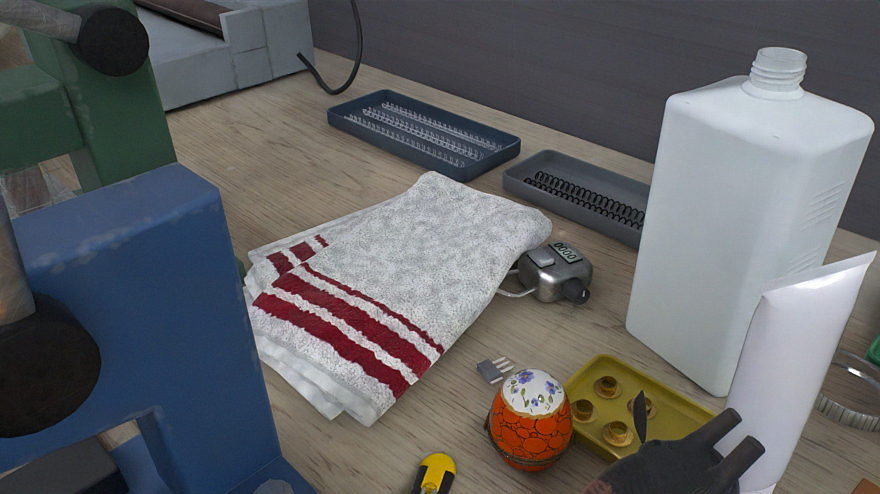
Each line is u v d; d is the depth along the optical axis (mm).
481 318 490
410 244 517
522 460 353
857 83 558
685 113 368
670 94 684
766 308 274
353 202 637
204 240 270
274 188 663
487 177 676
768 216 344
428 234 529
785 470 339
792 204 337
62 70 433
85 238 240
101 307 249
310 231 587
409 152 696
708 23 626
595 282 525
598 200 628
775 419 306
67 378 223
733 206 360
